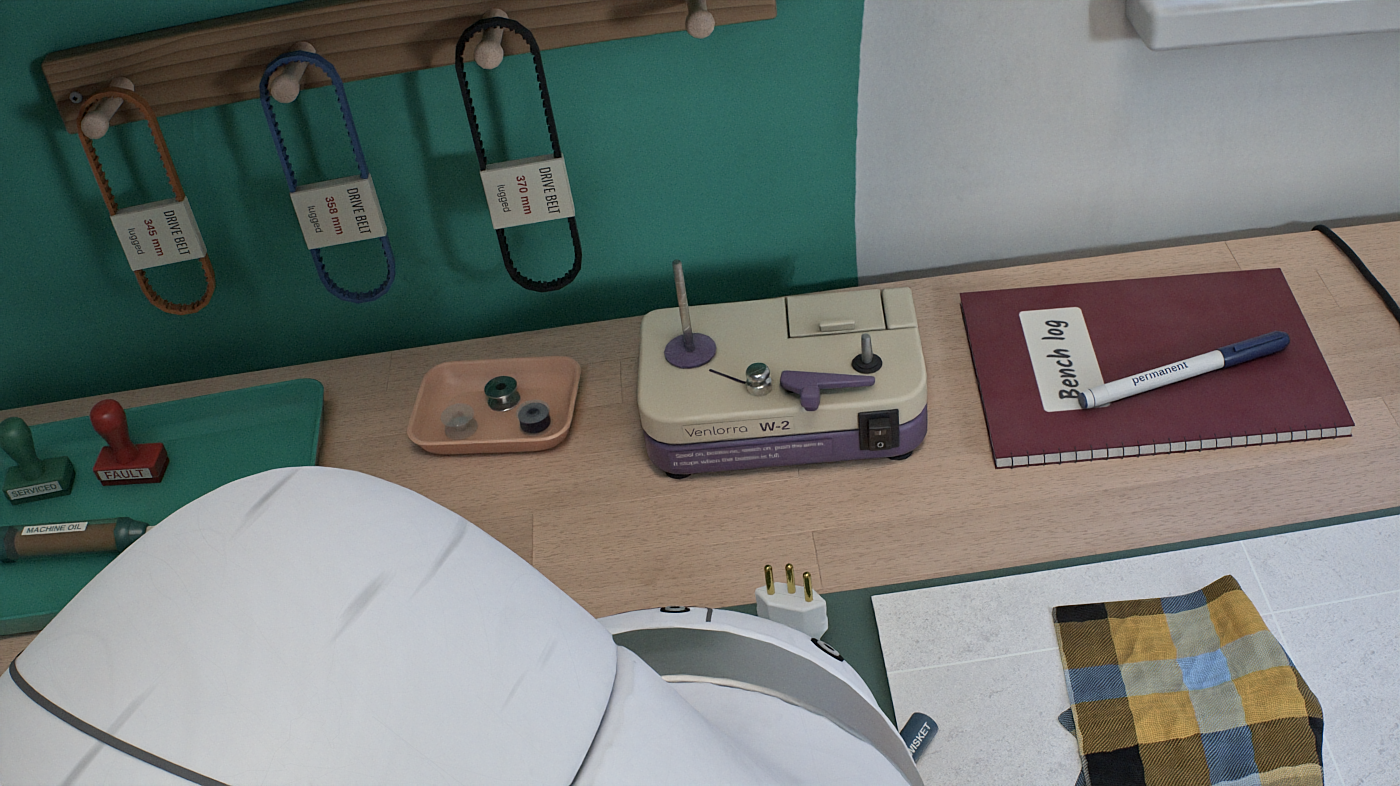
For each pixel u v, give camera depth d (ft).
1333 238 3.003
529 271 3.064
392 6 2.560
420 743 0.371
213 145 2.783
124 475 2.817
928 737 2.168
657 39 2.721
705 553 2.564
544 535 2.638
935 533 2.540
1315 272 2.952
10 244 2.886
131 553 0.419
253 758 0.354
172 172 2.633
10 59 2.600
